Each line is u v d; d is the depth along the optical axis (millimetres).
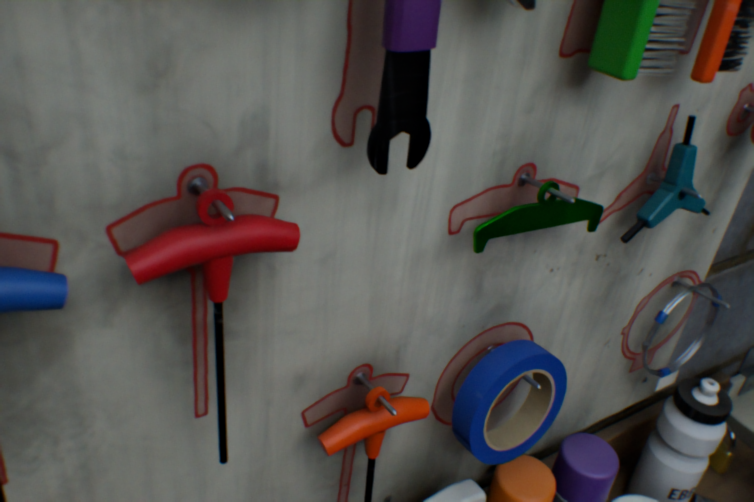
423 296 543
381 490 659
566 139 536
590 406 808
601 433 943
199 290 426
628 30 435
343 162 434
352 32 390
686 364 1003
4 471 418
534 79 484
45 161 337
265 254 439
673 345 843
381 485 655
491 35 444
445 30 423
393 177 462
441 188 491
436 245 520
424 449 662
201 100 363
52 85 321
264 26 361
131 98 344
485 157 499
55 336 390
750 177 812
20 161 331
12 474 423
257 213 419
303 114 400
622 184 608
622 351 777
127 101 343
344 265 480
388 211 476
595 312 700
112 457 459
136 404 446
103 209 366
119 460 463
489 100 472
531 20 455
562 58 488
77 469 448
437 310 562
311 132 410
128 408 445
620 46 442
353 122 421
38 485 438
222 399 426
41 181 341
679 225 698
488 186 517
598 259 651
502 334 630
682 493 882
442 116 457
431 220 503
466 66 446
